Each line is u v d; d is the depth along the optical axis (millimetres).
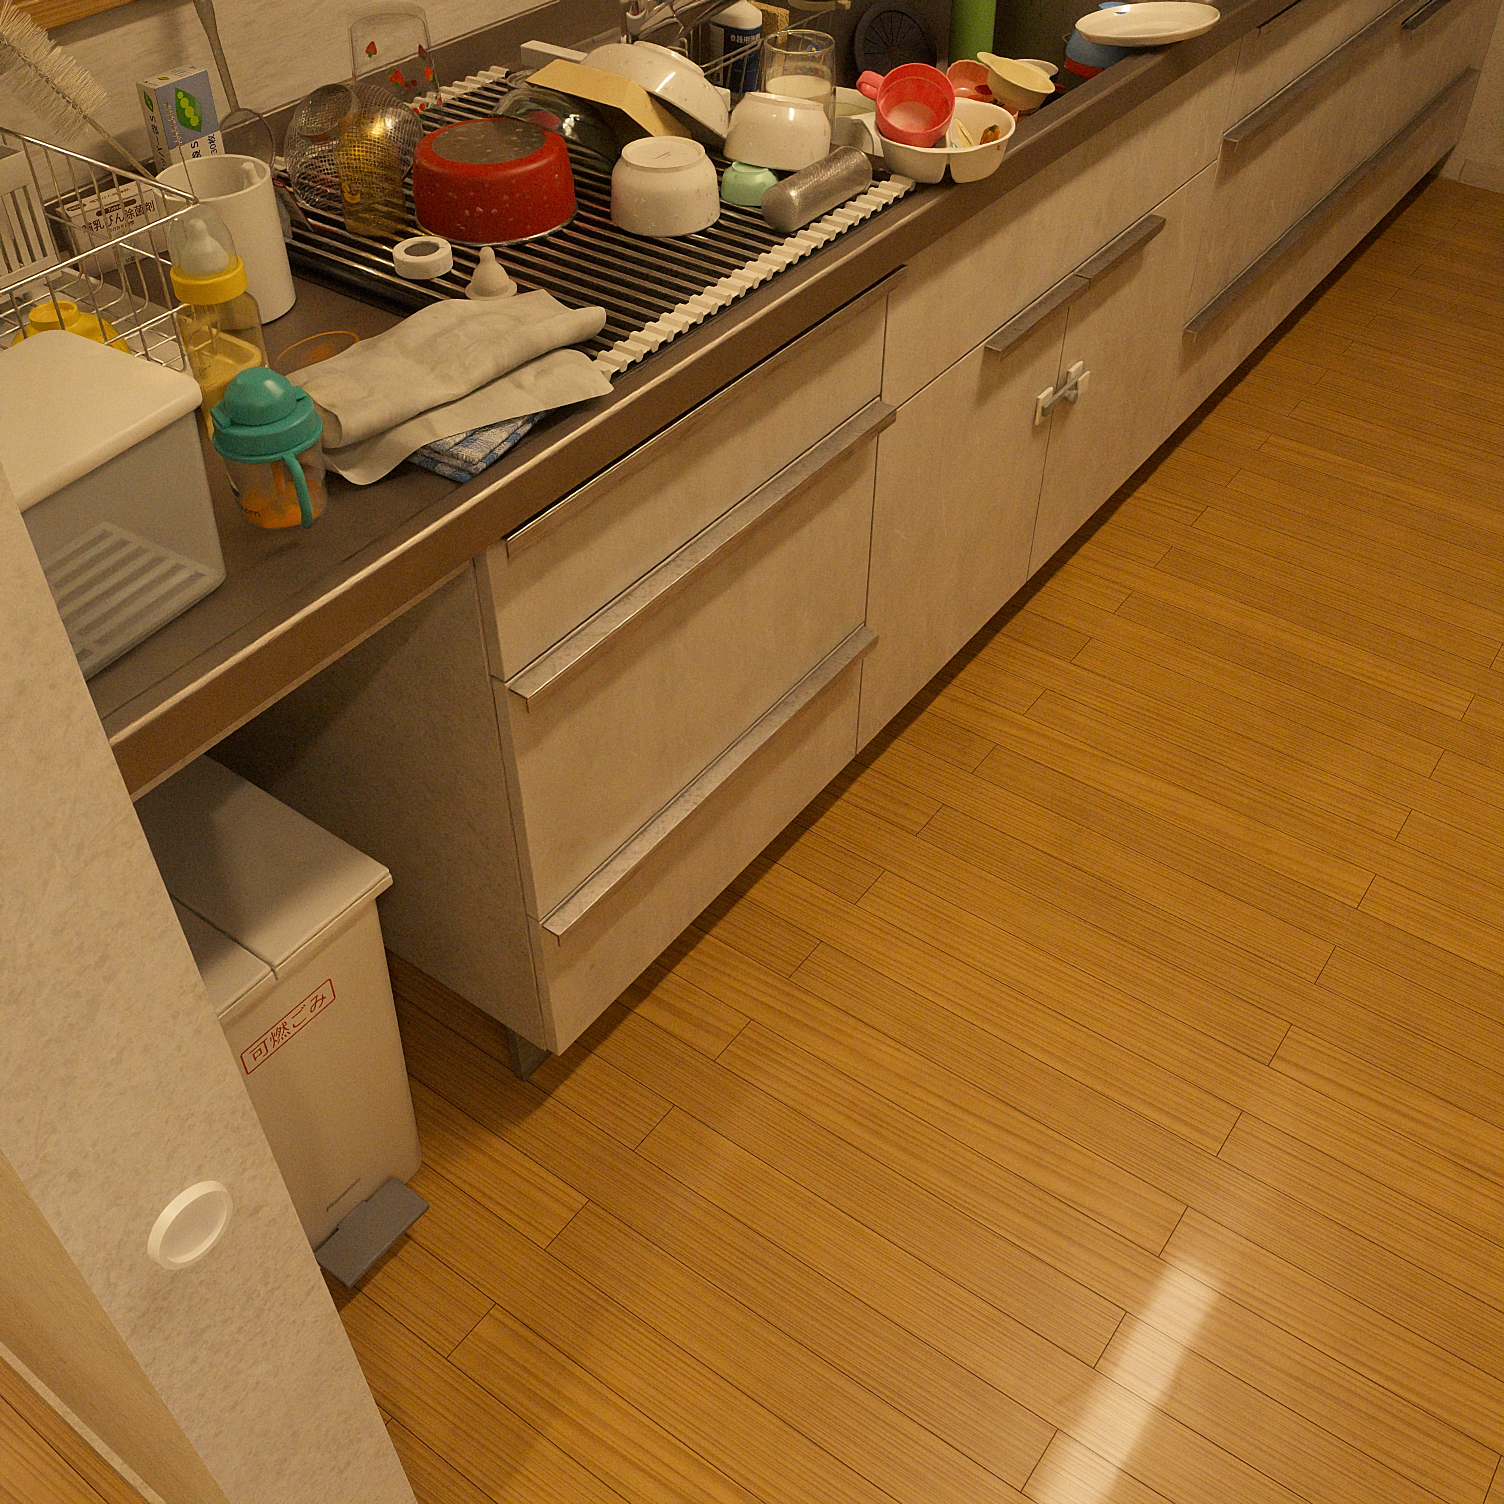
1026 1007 1833
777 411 1467
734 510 1479
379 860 1644
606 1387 1491
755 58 1958
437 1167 1673
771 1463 1436
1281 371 2965
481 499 1119
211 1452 935
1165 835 2043
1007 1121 1716
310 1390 1007
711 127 1522
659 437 1279
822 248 1428
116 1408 1090
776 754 1796
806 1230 1617
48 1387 1416
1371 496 2643
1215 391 2906
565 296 1336
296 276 1393
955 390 1787
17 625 574
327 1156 1491
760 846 1870
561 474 1185
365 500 1122
